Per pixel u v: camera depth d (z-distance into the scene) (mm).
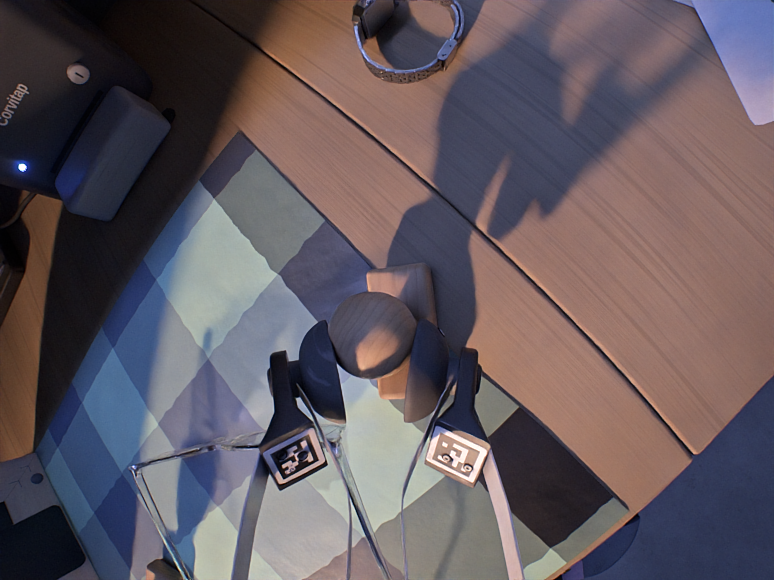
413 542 202
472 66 209
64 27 184
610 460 179
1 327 326
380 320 136
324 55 234
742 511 722
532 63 200
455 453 128
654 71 181
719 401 165
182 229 253
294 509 221
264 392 229
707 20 172
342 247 221
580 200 191
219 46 260
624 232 184
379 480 209
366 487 210
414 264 193
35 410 302
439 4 216
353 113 226
